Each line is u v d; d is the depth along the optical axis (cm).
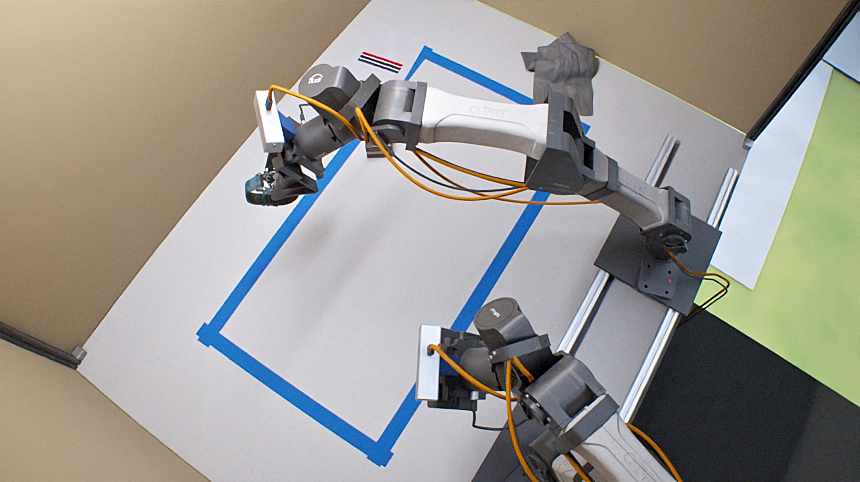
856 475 177.7
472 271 110.4
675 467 181.1
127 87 84.3
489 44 131.8
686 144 122.0
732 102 118.4
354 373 102.7
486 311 71.4
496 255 111.7
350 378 102.4
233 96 109.9
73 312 97.1
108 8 73.3
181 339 104.6
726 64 111.5
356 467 96.4
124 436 83.2
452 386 75.6
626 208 93.2
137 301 107.3
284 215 114.6
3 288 79.2
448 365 73.1
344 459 96.9
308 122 85.5
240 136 119.0
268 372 102.5
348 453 97.3
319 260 111.0
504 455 94.9
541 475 83.6
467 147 120.9
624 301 108.2
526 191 117.1
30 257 81.9
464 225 114.1
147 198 101.9
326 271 110.1
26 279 83.0
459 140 82.6
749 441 183.9
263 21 106.0
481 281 109.6
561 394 64.4
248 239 112.6
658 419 187.5
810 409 187.6
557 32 131.5
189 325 105.7
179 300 107.5
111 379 101.3
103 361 102.6
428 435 98.6
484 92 126.4
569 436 62.4
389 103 79.7
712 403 189.3
